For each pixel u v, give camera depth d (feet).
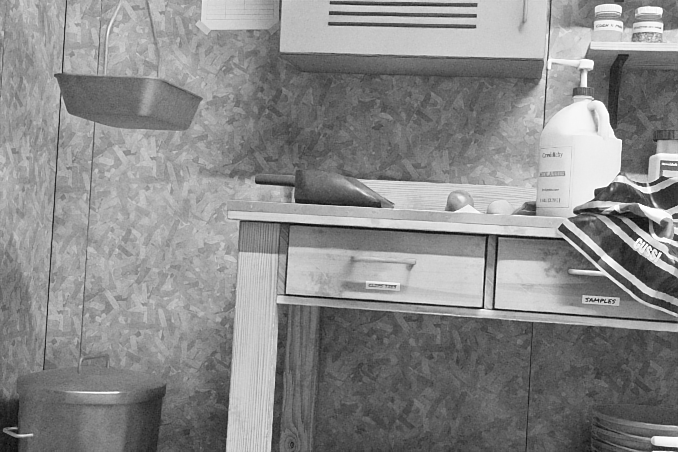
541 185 7.173
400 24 7.692
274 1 8.780
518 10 7.547
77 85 6.413
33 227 8.742
